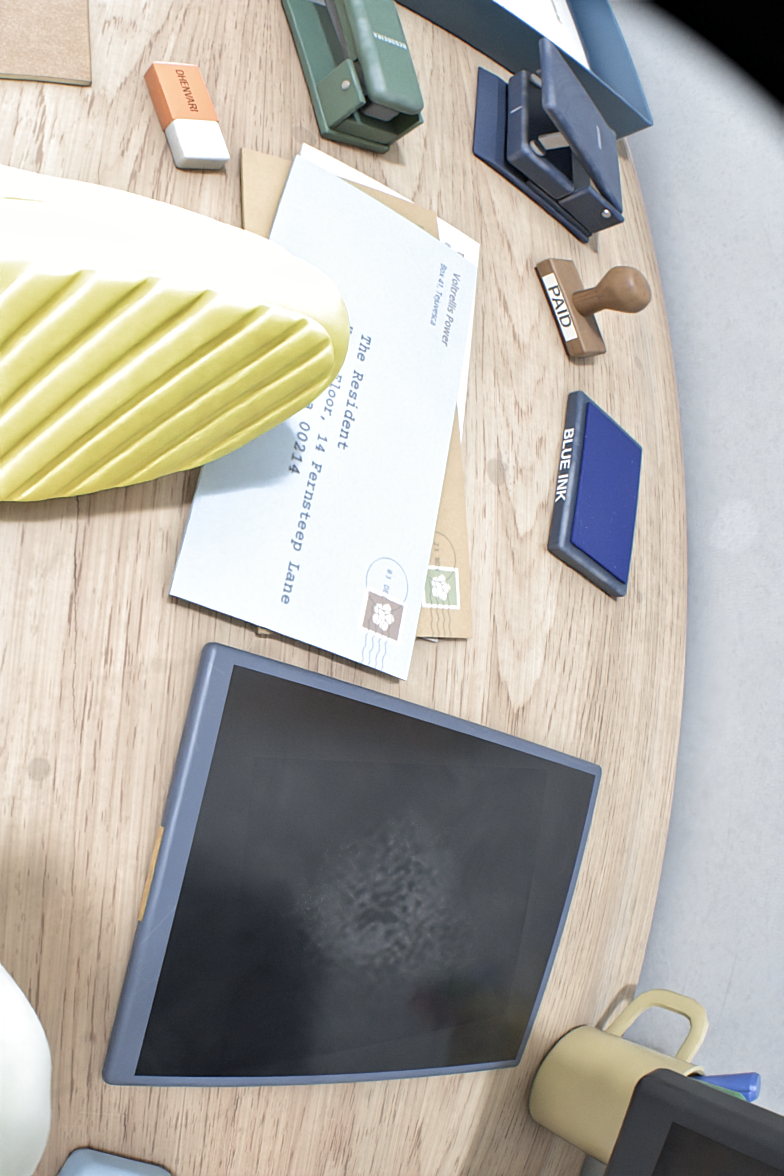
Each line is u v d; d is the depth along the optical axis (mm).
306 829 308
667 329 415
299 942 313
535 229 356
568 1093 374
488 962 361
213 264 167
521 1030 379
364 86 267
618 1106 341
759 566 390
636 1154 227
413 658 334
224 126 277
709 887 419
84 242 157
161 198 270
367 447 308
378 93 257
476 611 348
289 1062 317
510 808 355
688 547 444
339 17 258
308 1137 339
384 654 315
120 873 289
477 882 351
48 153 249
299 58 288
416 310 313
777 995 355
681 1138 210
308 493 298
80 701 278
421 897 337
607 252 386
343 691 310
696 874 430
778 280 335
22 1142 61
